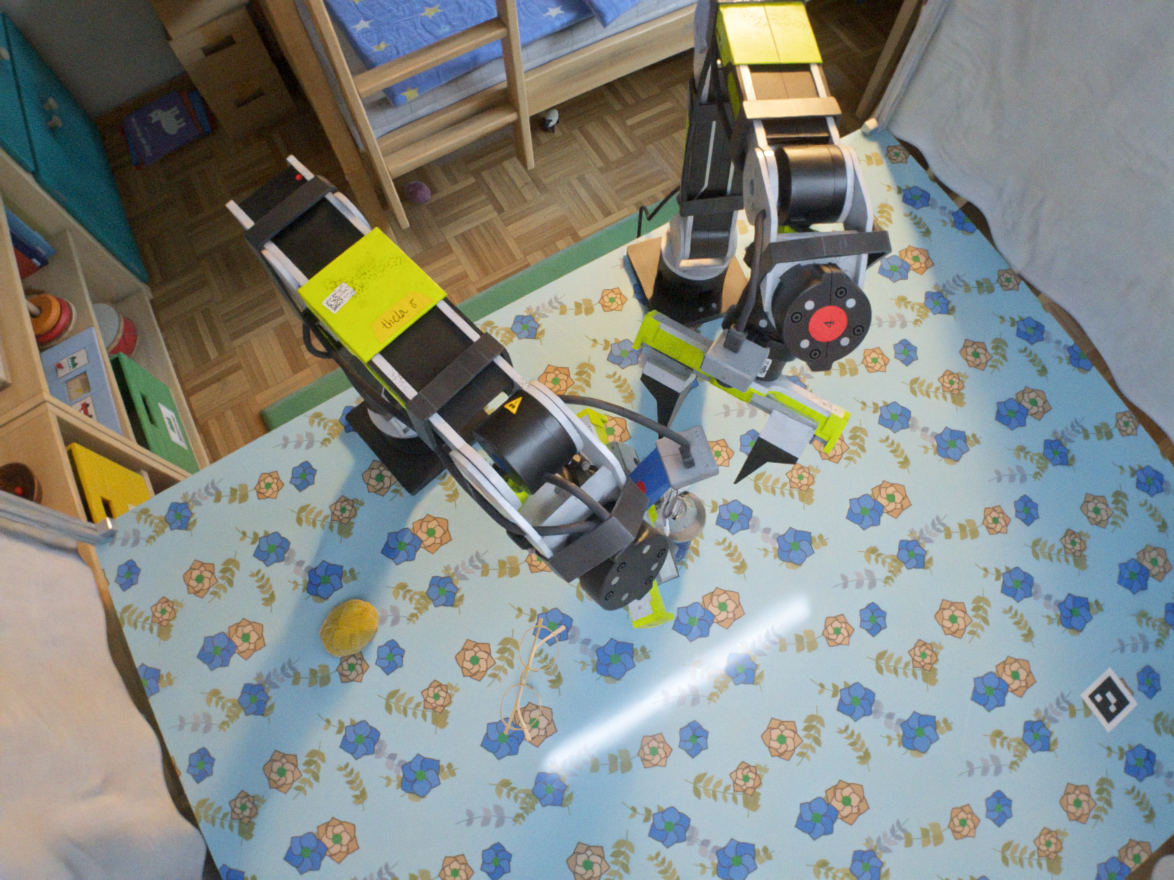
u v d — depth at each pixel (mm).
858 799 782
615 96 2098
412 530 884
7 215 1368
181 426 1677
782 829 773
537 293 991
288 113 2073
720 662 833
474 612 852
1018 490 897
